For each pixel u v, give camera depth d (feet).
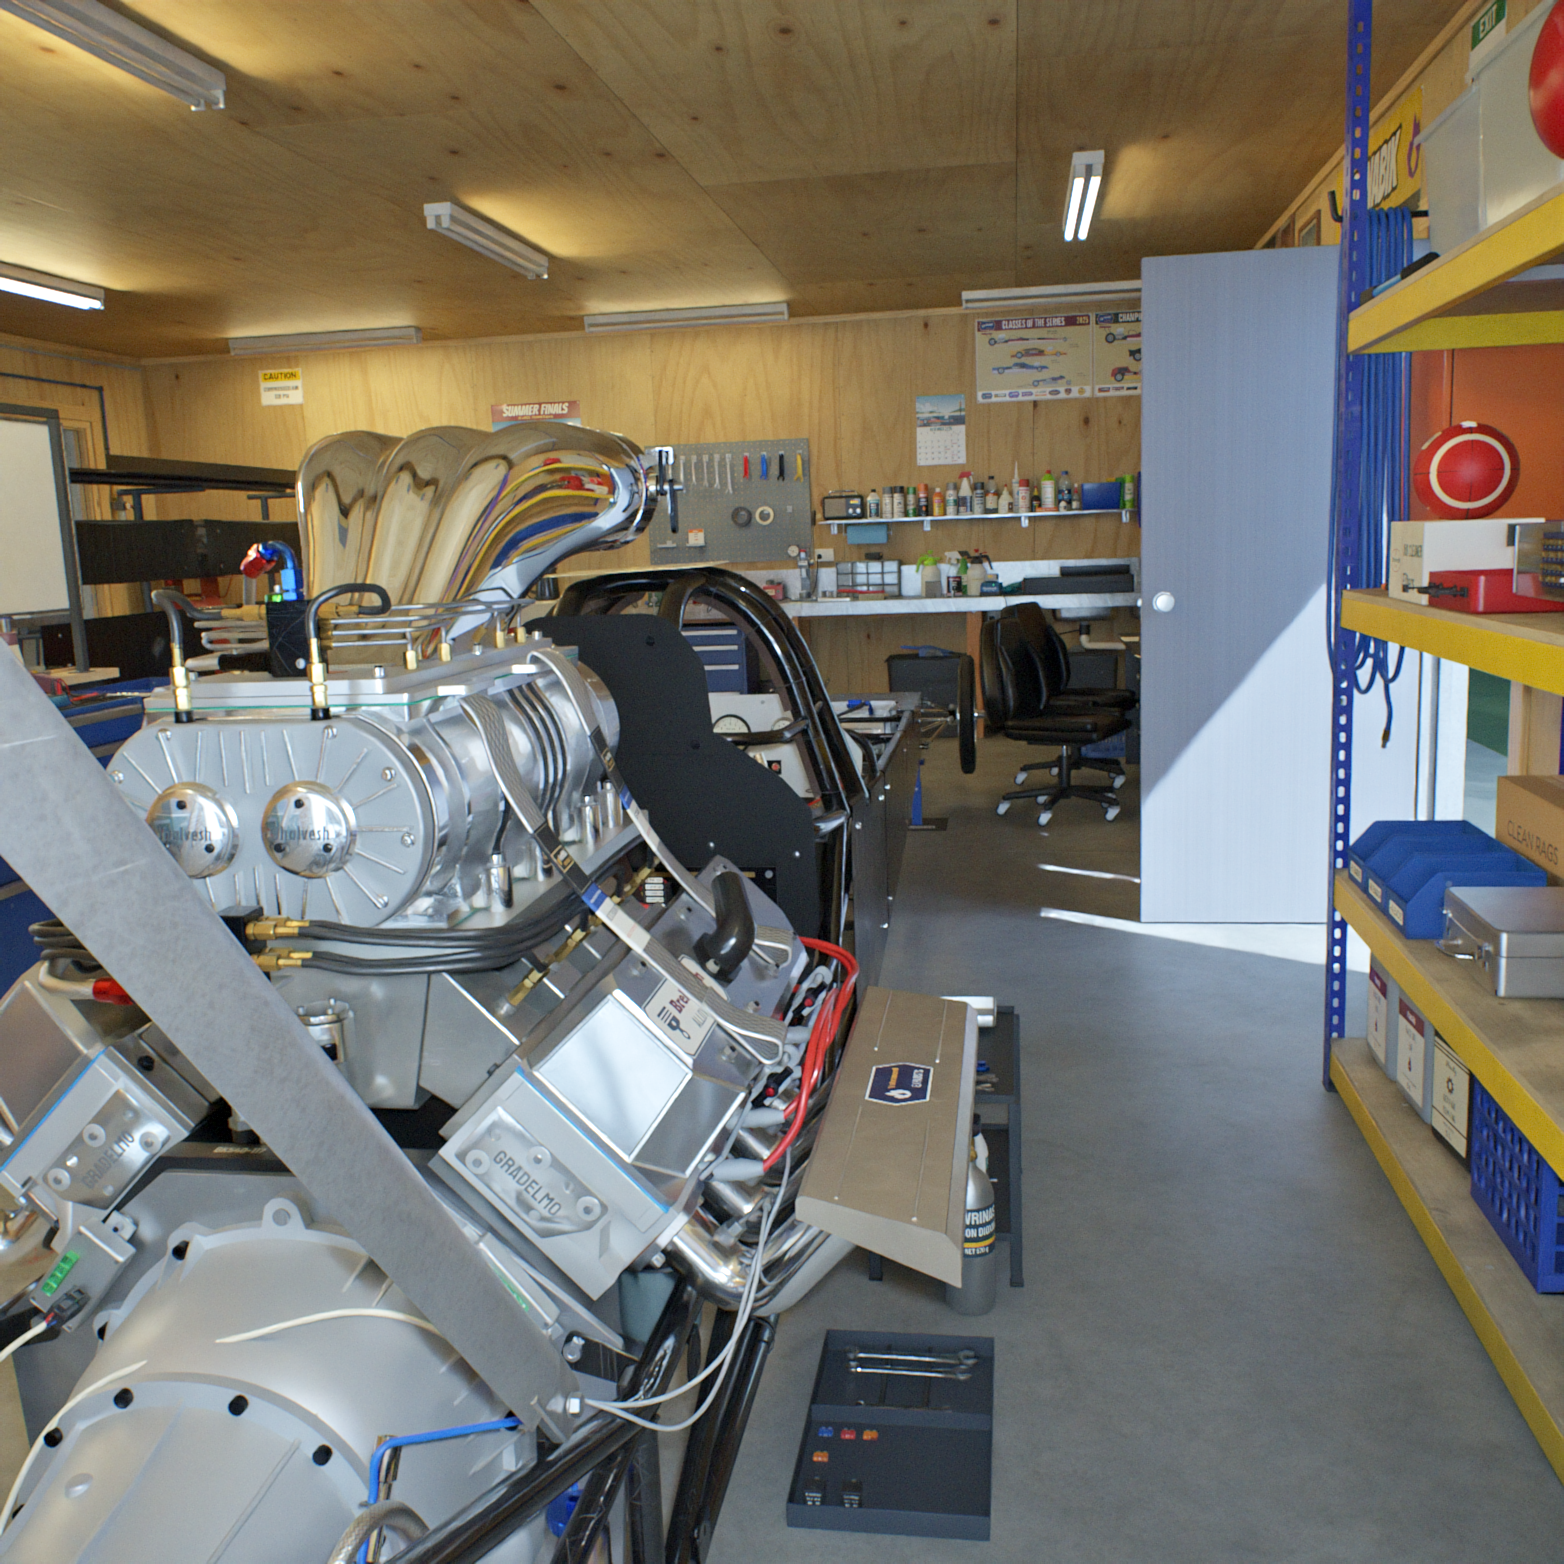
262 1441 3.492
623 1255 4.192
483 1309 2.841
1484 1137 7.962
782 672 8.123
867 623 30.803
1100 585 28.092
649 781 7.195
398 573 4.690
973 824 20.694
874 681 30.989
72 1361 4.284
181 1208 4.137
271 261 22.085
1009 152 17.336
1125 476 29.151
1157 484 14.494
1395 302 8.567
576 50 13.125
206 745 3.908
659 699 7.108
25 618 15.389
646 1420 3.771
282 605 4.103
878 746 17.787
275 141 15.650
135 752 3.944
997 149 17.175
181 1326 3.744
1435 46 13.686
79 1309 4.094
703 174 17.811
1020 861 18.316
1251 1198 9.051
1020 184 18.995
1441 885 8.644
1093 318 29.066
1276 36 13.501
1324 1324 7.617
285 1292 3.834
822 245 22.531
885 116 15.616
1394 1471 6.432
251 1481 3.406
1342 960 10.657
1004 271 25.493
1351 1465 6.484
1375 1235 8.529
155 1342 3.718
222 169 16.702
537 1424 3.154
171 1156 4.149
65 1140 4.360
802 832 7.117
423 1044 4.262
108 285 23.501
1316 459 14.223
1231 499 14.409
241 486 23.277
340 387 31.720
